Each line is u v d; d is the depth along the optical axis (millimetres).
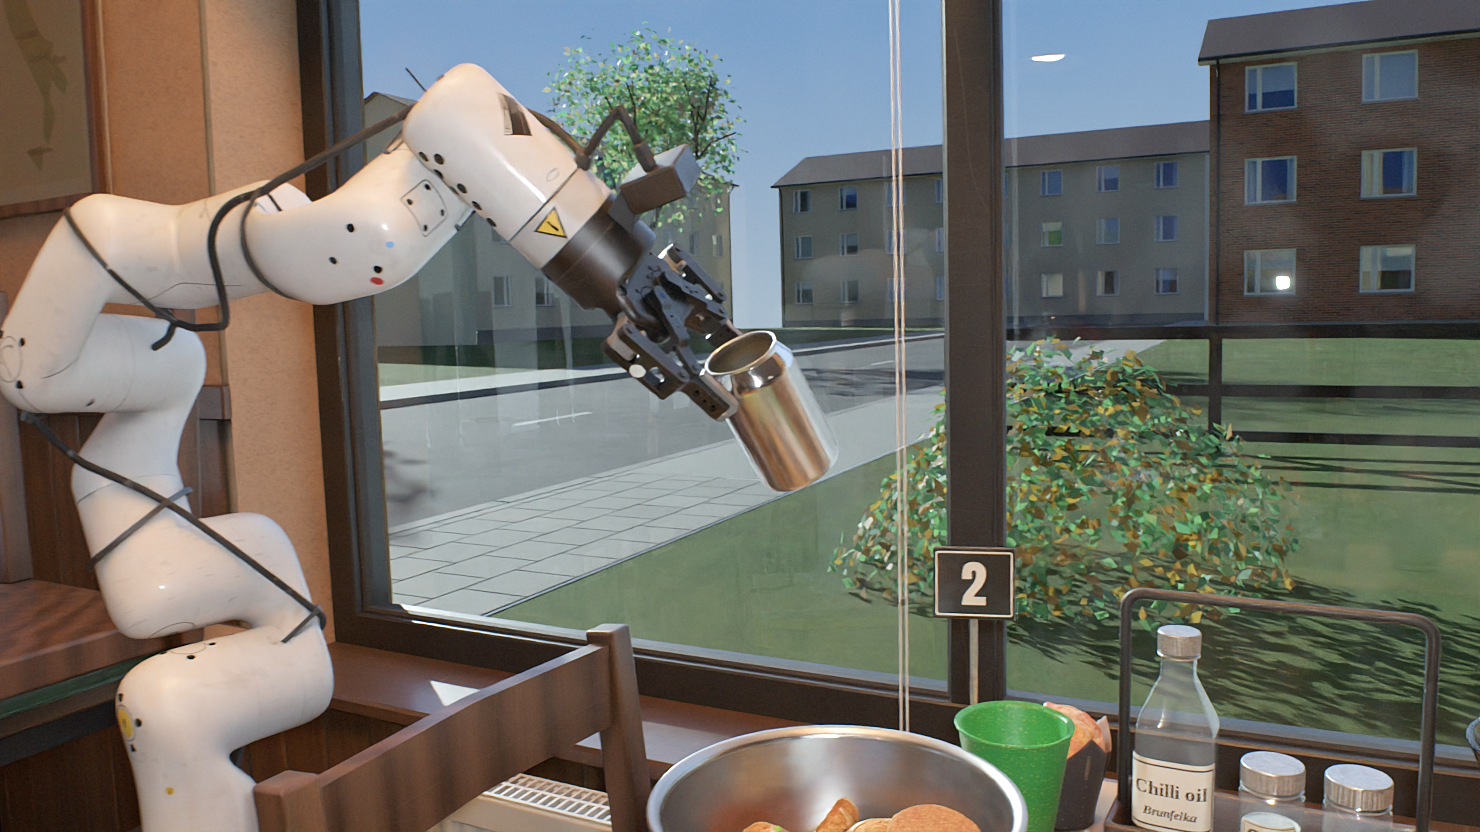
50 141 1742
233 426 1604
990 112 1203
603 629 954
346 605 1766
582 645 1561
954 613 852
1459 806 1046
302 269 718
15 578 1392
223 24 1570
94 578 1830
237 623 1655
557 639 1584
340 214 686
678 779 711
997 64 1207
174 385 903
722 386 746
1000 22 1207
